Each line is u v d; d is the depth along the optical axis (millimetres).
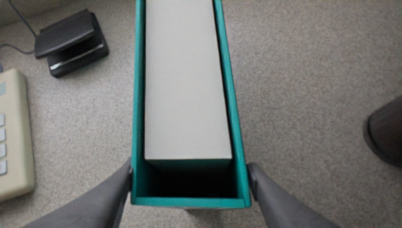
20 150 424
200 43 157
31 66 542
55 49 454
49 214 91
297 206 92
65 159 441
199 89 145
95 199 99
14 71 496
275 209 92
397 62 399
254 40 463
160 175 188
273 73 431
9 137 435
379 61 405
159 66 156
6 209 425
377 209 329
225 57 141
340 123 379
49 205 414
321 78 412
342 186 347
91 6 580
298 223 83
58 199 415
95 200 98
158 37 165
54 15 591
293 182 360
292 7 476
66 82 507
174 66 154
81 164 431
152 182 159
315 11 463
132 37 521
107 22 550
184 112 141
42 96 504
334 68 414
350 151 362
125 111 456
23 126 450
